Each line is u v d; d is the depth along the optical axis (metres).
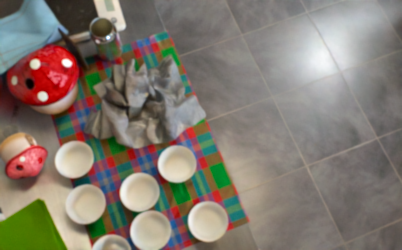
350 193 1.832
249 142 1.900
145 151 1.045
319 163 1.874
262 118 1.938
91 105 1.082
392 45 2.073
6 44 1.004
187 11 2.118
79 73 1.111
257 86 1.990
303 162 1.874
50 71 0.960
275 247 1.754
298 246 1.757
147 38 1.148
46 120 1.069
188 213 0.998
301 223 1.788
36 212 0.979
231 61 2.031
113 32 1.030
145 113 1.072
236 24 2.098
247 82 1.996
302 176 1.853
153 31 1.157
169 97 1.060
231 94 1.975
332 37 2.082
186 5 2.129
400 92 1.992
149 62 1.125
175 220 0.992
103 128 1.025
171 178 1.008
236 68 2.019
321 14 2.124
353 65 2.034
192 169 0.994
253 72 2.014
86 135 1.056
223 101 1.963
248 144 1.897
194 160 0.994
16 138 0.968
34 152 0.960
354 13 2.129
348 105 1.966
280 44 2.065
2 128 1.060
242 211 1.001
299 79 2.005
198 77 2.001
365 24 2.109
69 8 1.137
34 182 1.017
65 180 1.020
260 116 1.941
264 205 1.810
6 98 1.086
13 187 1.012
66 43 1.061
